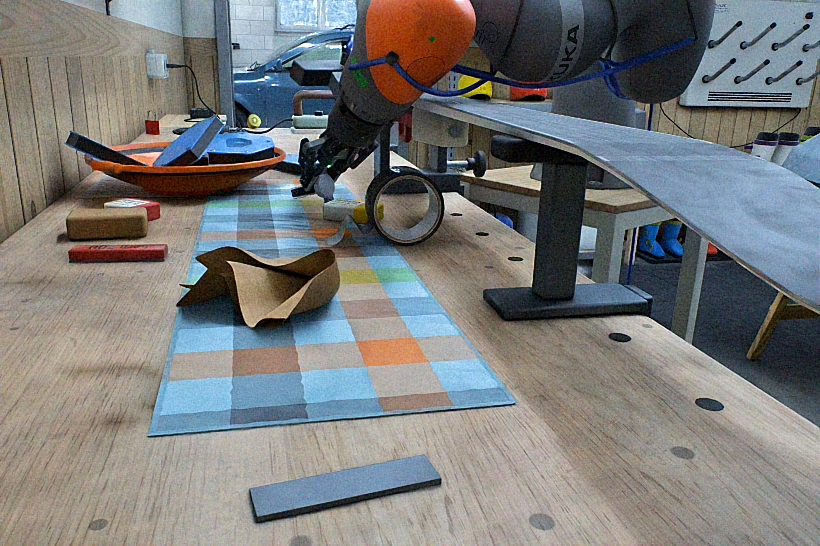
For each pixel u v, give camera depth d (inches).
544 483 14.73
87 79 51.23
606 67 37.92
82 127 48.98
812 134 165.89
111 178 48.30
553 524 13.43
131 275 27.62
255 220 37.18
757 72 163.97
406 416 17.33
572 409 17.93
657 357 21.29
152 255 29.41
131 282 26.78
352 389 18.54
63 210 38.43
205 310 23.93
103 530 12.89
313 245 32.59
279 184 47.68
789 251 13.42
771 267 12.91
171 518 13.28
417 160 153.84
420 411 17.49
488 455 15.72
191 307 24.18
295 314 23.81
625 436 16.70
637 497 14.35
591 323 23.93
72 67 46.91
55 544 12.49
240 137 46.17
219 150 42.99
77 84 48.10
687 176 16.01
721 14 157.26
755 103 166.41
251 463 15.14
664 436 16.75
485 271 29.52
